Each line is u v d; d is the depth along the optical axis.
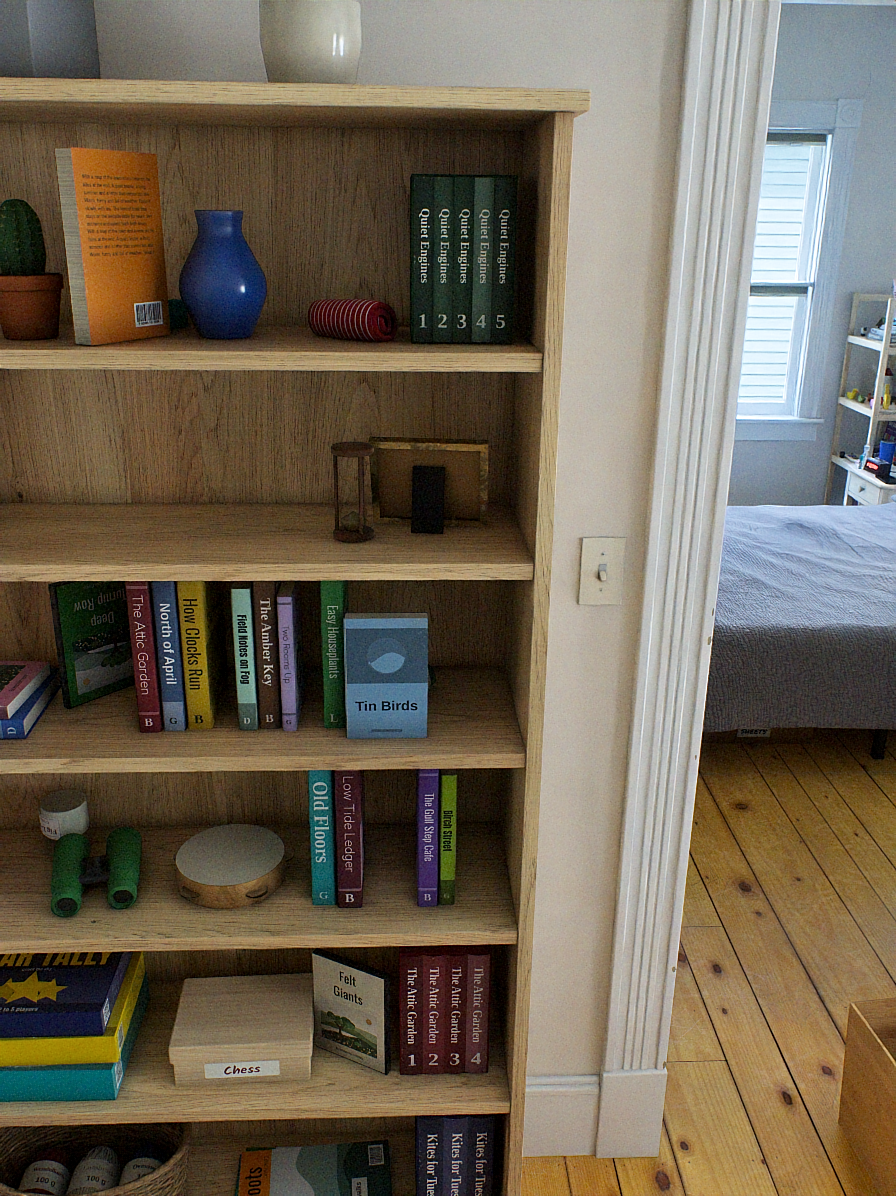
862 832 3.154
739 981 2.534
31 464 1.527
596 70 1.408
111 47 1.372
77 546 1.350
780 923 2.744
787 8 5.049
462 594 1.627
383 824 1.757
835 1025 2.401
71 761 1.374
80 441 1.519
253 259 1.295
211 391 1.502
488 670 1.653
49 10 1.146
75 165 1.159
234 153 1.395
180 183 1.405
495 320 1.283
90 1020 1.571
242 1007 1.683
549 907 1.874
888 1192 1.953
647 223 1.478
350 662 1.394
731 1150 2.076
